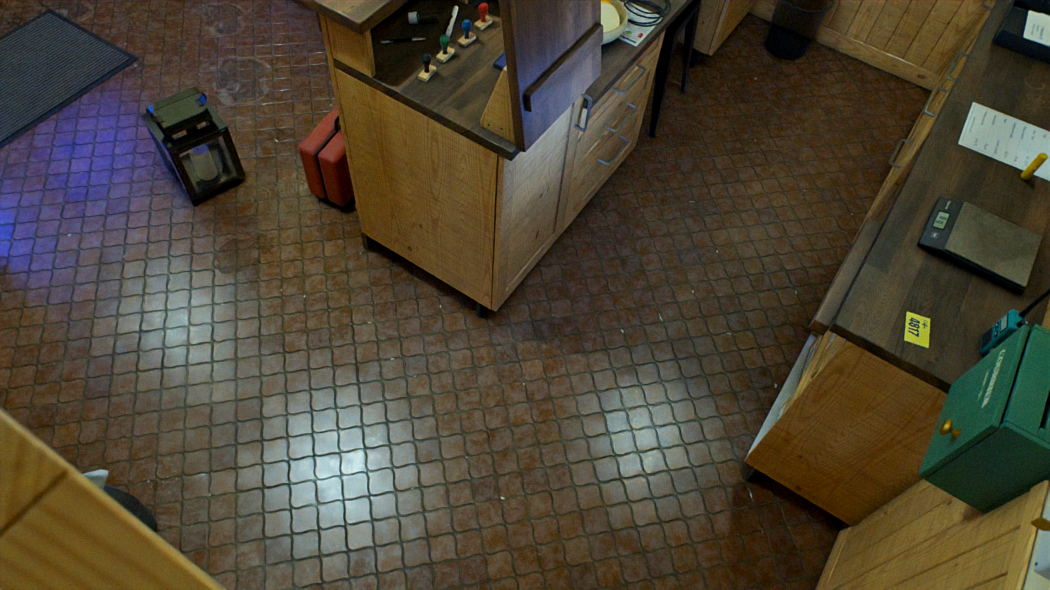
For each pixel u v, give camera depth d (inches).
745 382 103.53
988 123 83.25
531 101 70.70
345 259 110.46
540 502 92.05
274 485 90.94
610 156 113.46
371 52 78.10
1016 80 87.96
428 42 84.43
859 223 121.54
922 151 80.02
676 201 121.53
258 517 88.68
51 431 92.80
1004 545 51.98
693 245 116.61
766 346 107.09
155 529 86.42
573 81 77.83
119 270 106.68
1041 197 77.37
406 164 88.63
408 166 88.69
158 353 99.79
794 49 141.59
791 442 83.78
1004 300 69.47
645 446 97.16
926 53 137.40
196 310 103.87
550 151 89.27
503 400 99.48
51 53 130.21
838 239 119.31
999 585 49.62
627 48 95.03
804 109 136.30
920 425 69.74
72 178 115.44
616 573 87.93
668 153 127.48
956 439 55.29
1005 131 82.69
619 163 119.05
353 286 107.90
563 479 93.90
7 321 100.90
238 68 131.89
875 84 141.62
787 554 90.57
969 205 74.25
